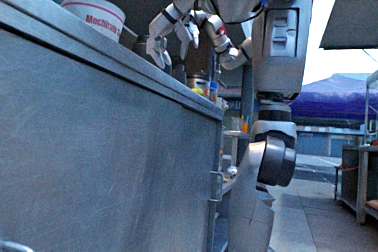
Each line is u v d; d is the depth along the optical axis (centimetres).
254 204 54.5
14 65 28.0
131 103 49.5
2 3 25.7
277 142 58.2
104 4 44.4
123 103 47.1
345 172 339.8
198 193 98.9
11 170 28.4
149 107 56.1
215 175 117.4
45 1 29.7
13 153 28.5
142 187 55.4
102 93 41.6
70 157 36.2
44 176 32.4
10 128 28.0
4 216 28.0
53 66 32.6
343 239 209.0
